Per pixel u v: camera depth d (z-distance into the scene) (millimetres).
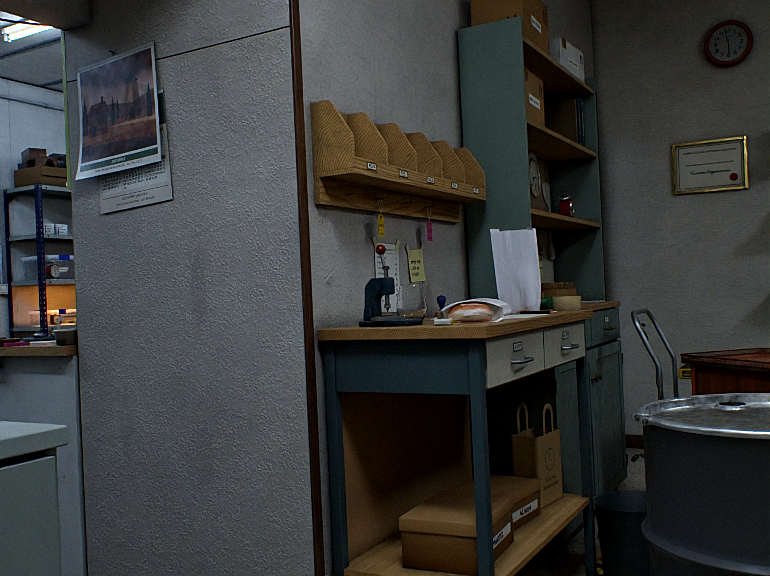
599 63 4770
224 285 2158
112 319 2372
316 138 2095
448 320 1945
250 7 2099
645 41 4638
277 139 2062
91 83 2393
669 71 4575
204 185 2187
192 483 2226
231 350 2149
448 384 1914
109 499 2391
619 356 3668
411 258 2572
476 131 2935
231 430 2154
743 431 1286
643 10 4640
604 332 3445
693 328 4534
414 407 2485
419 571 2022
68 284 6439
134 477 2337
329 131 2075
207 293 2188
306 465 2034
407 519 2042
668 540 1415
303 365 2033
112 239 2366
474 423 1876
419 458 2499
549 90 3631
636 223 4679
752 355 2714
